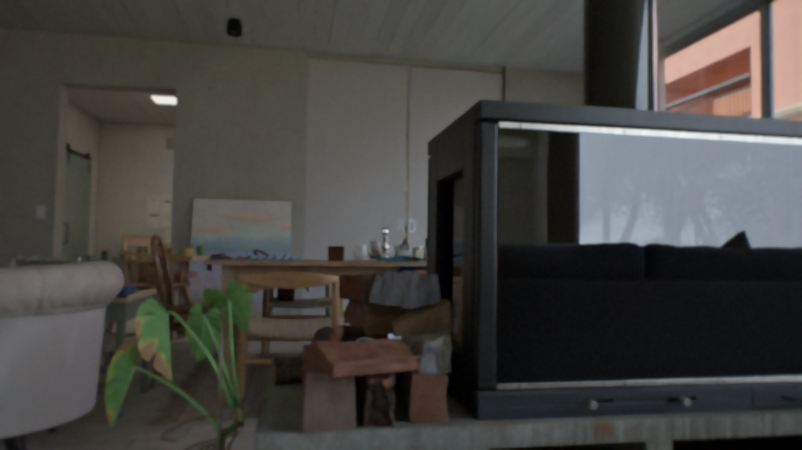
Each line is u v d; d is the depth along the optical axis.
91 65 5.661
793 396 1.770
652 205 1.725
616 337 1.686
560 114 1.673
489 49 5.941
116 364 1.830
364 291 1.902
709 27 5.191
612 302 1.688
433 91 6.344
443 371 1.625
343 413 1.494
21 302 1.979
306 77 6.032
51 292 2.035
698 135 1.754
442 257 2.109
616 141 1.713
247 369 4.019
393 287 1.805
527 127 1.656
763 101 4.596
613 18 1.977
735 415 1.688
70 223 8.308
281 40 5.776
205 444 2.475
